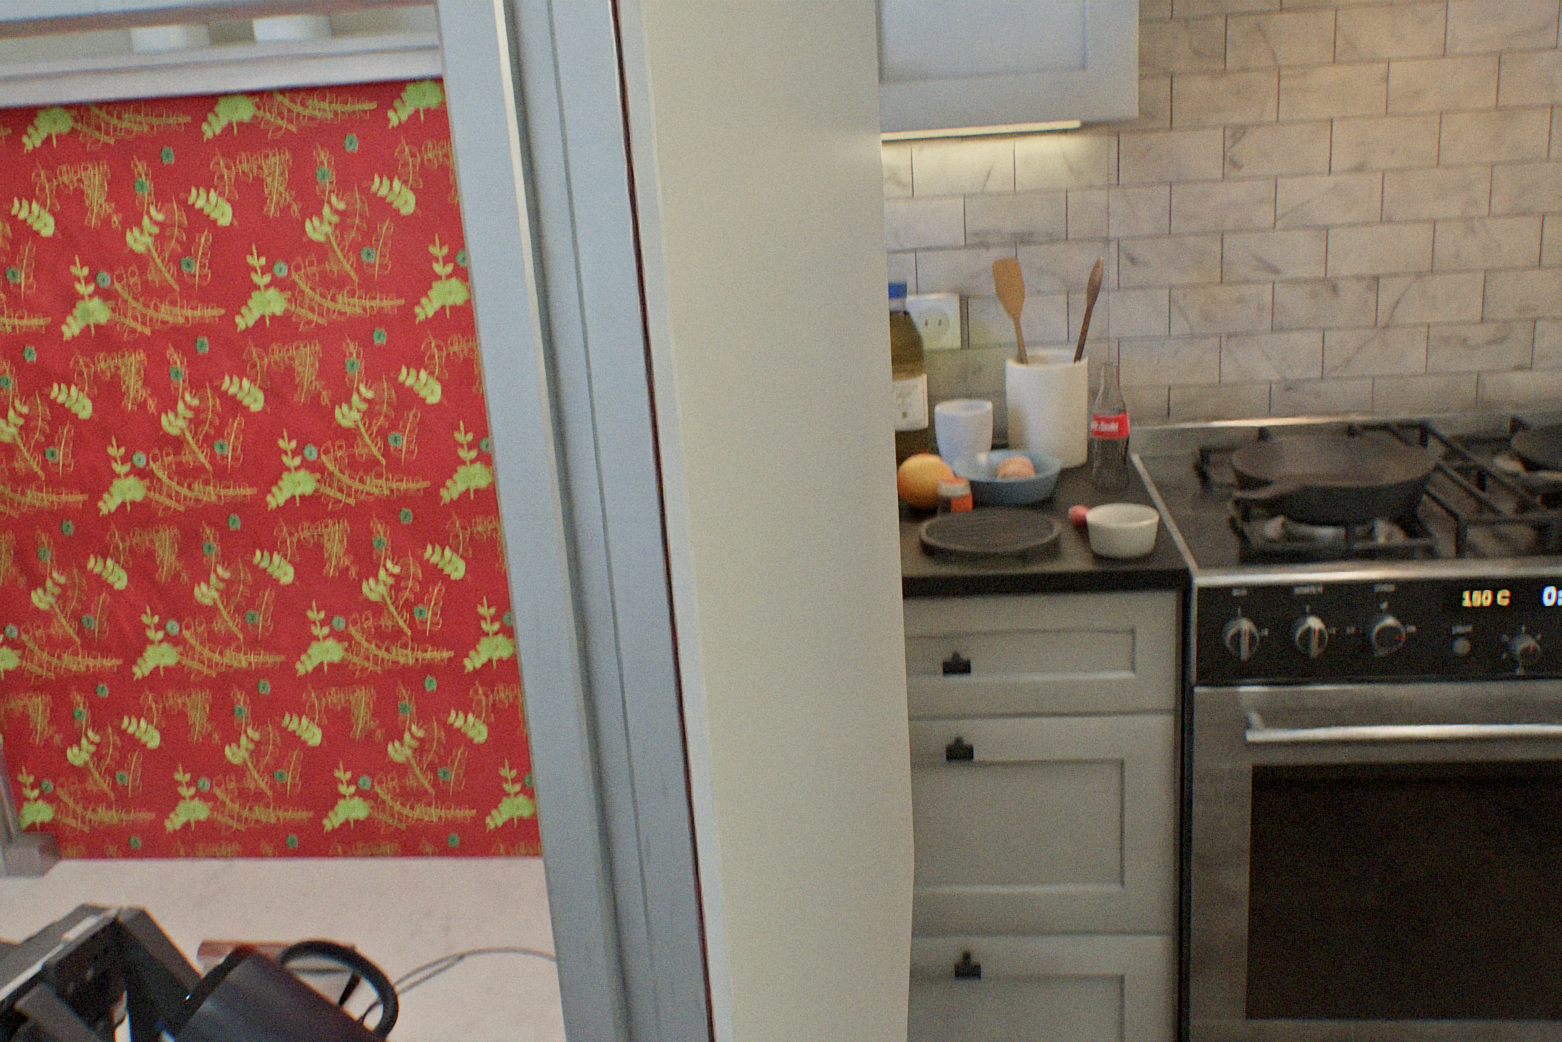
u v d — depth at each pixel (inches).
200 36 85.42
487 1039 51.12
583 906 14.79
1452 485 79.39
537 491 13.55
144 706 62.91
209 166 55.74
